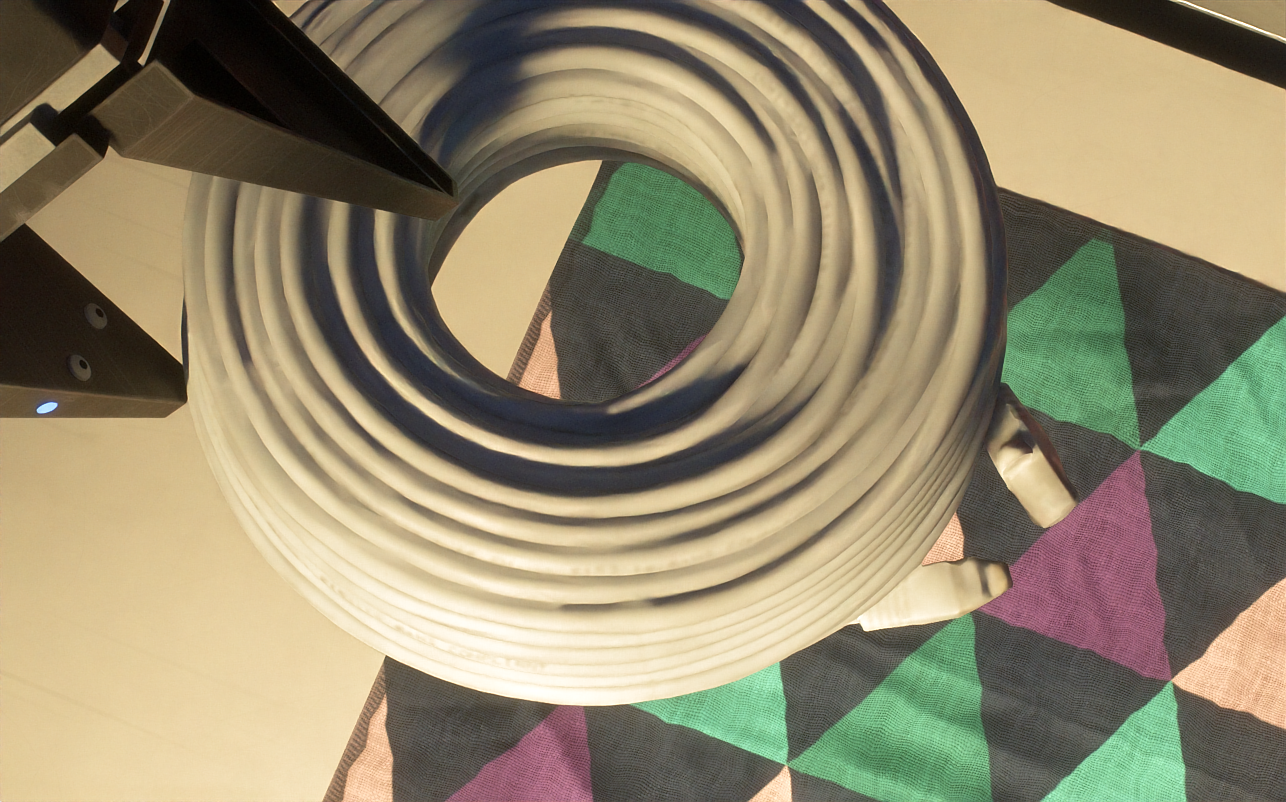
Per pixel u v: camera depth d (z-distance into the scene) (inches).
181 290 33.16
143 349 23.78
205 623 31.97
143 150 19.53
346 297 22.43
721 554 21.70
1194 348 32.93
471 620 21.89
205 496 32.41
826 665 31.78
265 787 31.41
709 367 22.46
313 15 23.44
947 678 31.76
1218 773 31.43
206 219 22.87
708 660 22.34
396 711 31.63
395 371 22.21
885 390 22.12
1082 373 32.84
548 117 23.66
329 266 22.62
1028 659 31.81
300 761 31.50
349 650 31.88
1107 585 32.08
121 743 31.55
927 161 22.76
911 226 22.65
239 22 21.54
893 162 22.89
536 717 31.62
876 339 22.38
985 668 31.78
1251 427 32.65
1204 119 33.84
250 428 22.30
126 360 23.50
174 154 19.78
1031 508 23.78
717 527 21.73
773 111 23.08
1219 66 34.05
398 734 31.56
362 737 31.54
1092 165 33.66
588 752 31.50
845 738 31.56
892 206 22.72
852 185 22.72
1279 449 32.57
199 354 22.55
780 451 21.88
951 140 22.76
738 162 23.07
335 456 22.02
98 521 32.32
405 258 22.74
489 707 31.65
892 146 22.94
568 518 21.77
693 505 21.80
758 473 21.88
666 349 32.91
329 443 22.07
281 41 21.68
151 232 33.37
